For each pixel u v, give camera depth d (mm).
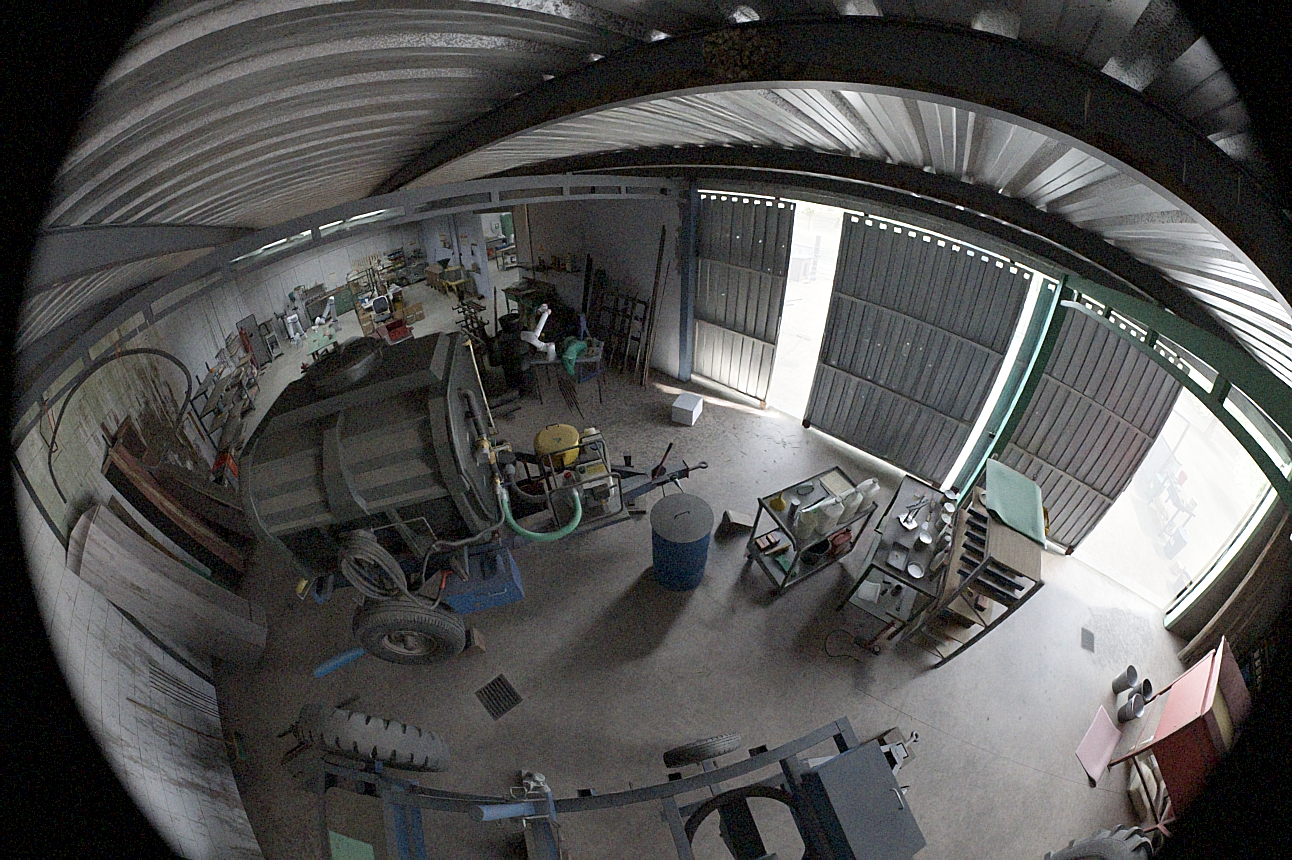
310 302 9031
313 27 156
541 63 603
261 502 1271
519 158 2521
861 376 4093
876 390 4003
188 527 1647
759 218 4021
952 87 282
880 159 1404
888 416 4044
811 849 844
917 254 3006
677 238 4698
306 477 1388
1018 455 3029
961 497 3489
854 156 1576
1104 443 2129
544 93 779
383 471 1588
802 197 3433
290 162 712
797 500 2680
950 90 282
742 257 4465
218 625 1280
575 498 2396
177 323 2605
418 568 2174
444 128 1066
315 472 1413
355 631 1726
